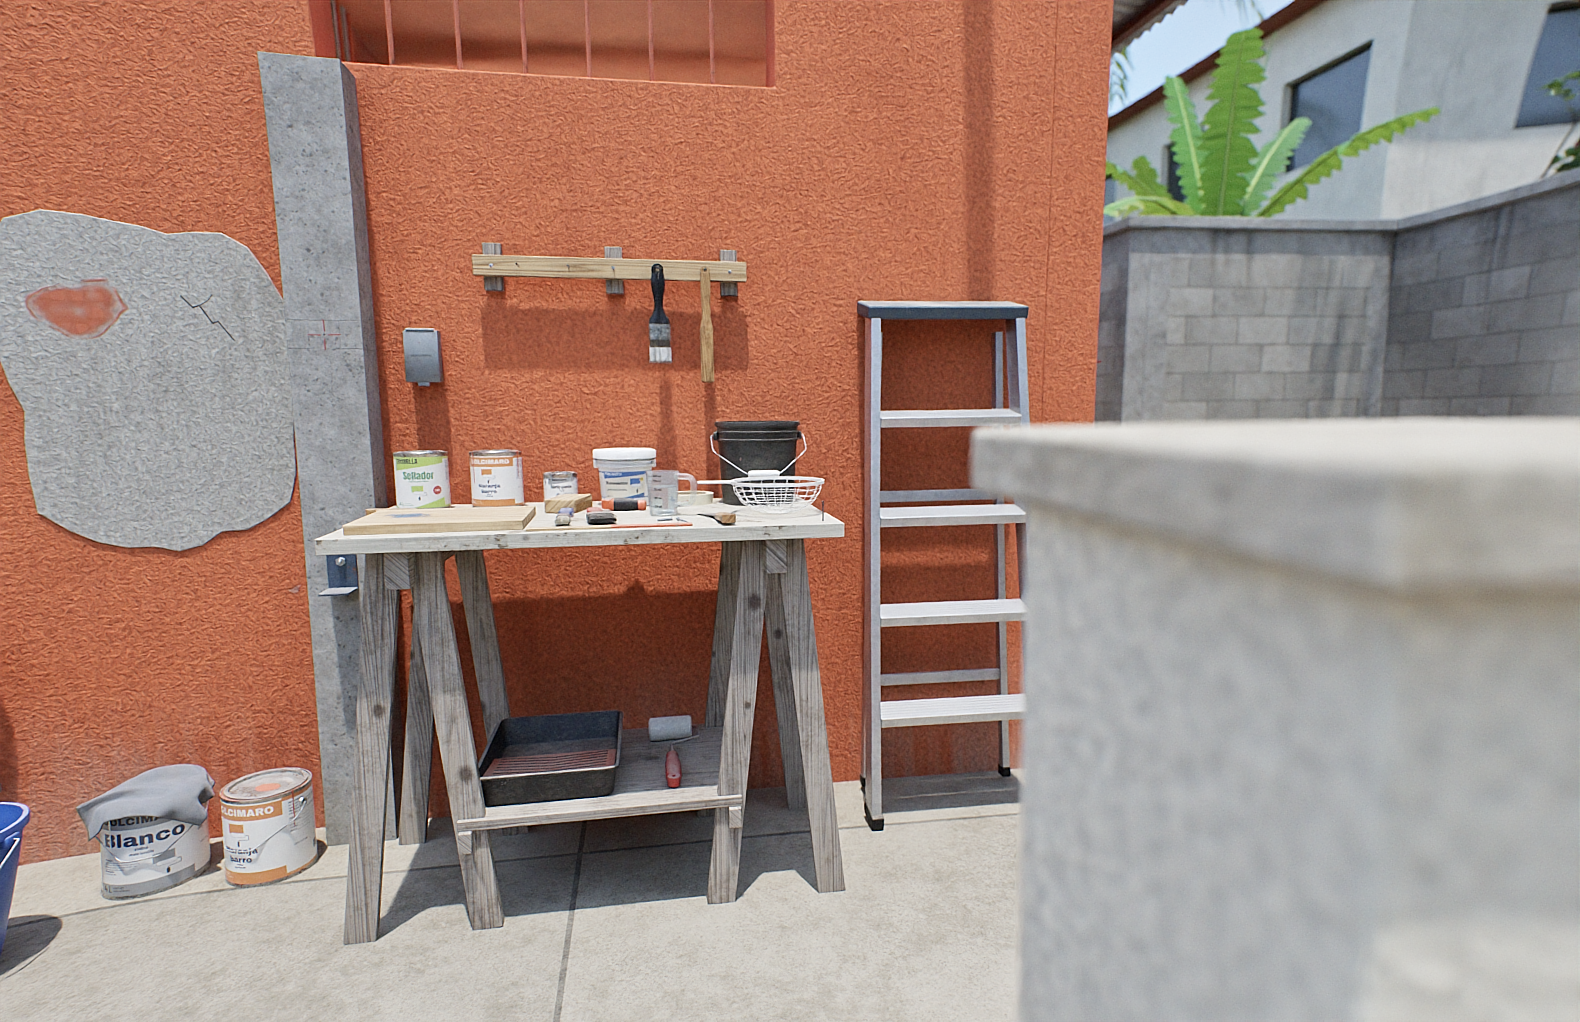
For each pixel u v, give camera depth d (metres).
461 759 1.671
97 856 2.054
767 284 2.158
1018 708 2.152
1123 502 0.373
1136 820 0.419
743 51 4.689
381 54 4.722
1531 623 0.283
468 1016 1.479
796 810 2.195
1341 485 0.258
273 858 1.893
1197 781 0.371
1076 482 0.412
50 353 1.924
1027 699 0.532
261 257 1.967
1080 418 2.340
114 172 1.905
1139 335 6.282
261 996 1.548
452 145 2.003
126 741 2.047
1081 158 2.251
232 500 2.015
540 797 1.750
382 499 2.035
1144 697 0.408
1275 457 0.285
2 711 2.002
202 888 1.892
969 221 2.223
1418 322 6.352
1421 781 0.284
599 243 2.081
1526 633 0.283
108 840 1.859
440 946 1.669
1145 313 6.268
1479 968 0.295
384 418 2.050
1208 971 0.369
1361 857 0.289
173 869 1.896
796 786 2.197
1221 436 0.359
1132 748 0.420
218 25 1.903
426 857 1.996
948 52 2.162
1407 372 6.445
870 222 2.181
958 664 2.371
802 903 1.794
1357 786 0.289
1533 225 5.640
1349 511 0.256
